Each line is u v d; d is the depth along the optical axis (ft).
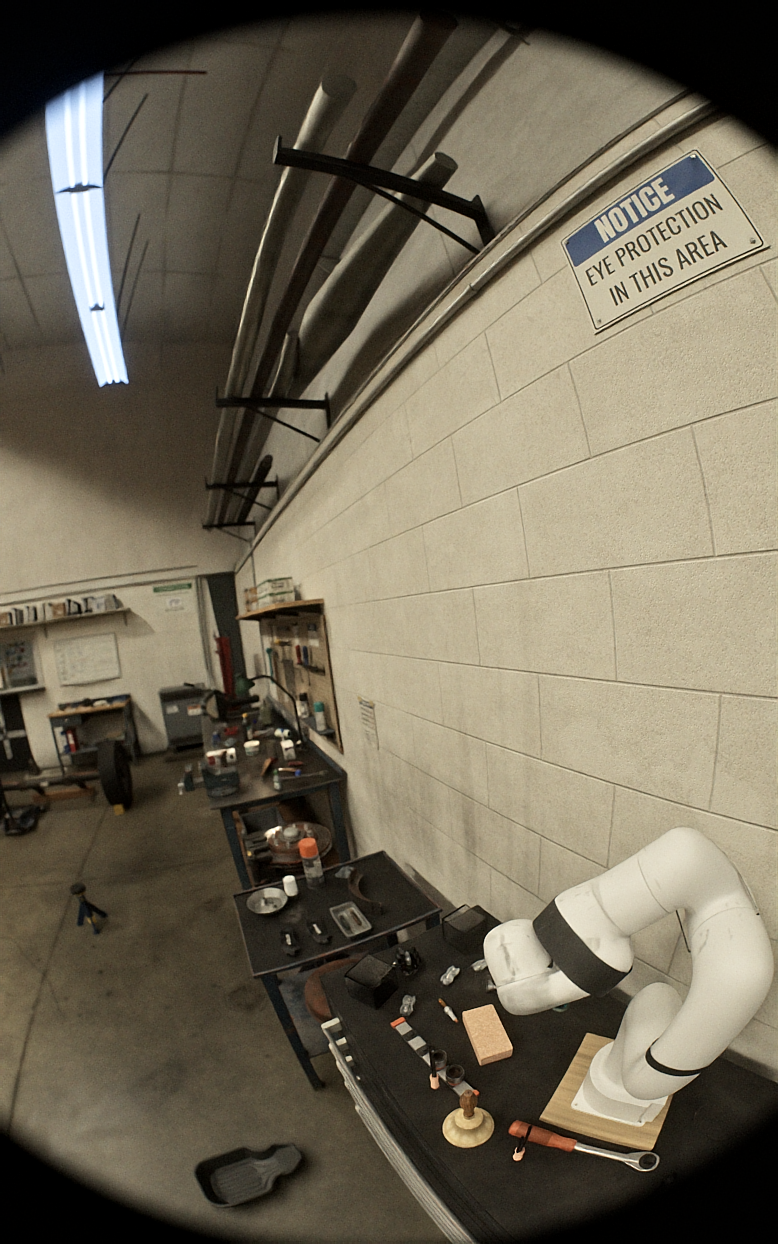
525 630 2.870
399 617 4.616
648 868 1.015
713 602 1.594
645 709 2.024
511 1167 0.814
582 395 2.046
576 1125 0.943
